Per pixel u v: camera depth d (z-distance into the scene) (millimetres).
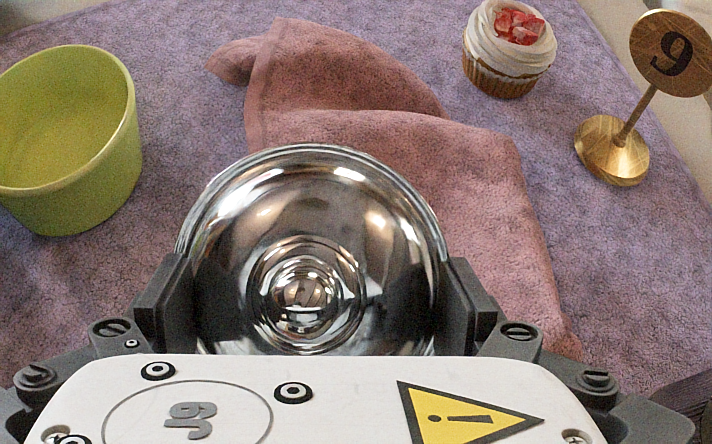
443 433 88
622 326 342
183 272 166
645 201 387
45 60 335
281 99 366
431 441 86
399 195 189
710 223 385
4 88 325
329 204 175
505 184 324
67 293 321
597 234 371
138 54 409
